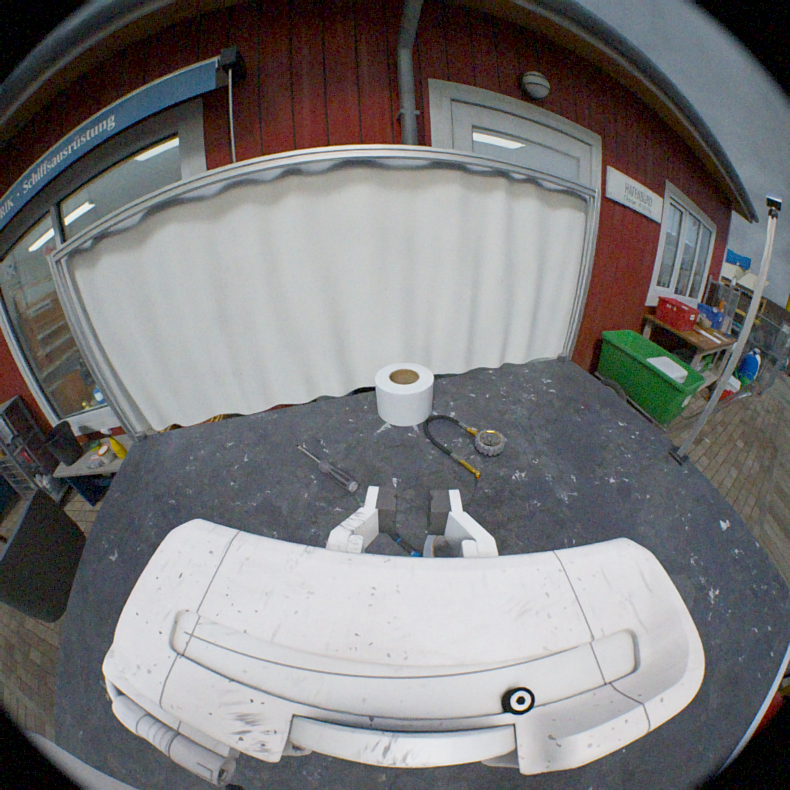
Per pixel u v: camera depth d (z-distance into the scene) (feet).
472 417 2.338
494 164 1.616
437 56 2.027
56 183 1.269
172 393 2.160
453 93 2.485
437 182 1.772
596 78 1.995
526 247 2.264
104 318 1.552
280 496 1.740
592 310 5.627
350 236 1.917
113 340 1.691
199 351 2.083
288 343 2.290
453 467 1.900
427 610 0.206
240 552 0.252
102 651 0.540
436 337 2.698
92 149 1.355
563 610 0.182
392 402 2.170
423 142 3.035
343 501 1.710
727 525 0.914
